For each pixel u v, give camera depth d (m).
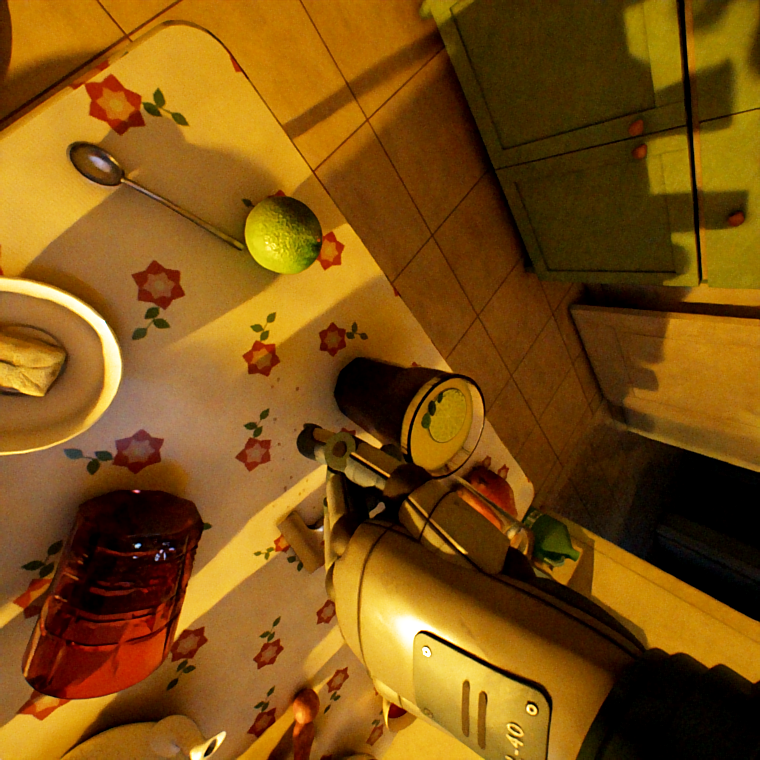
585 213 1.316
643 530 3.837
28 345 0.215
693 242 1.157
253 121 0.282
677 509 4.534
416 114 1.238
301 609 0.404
